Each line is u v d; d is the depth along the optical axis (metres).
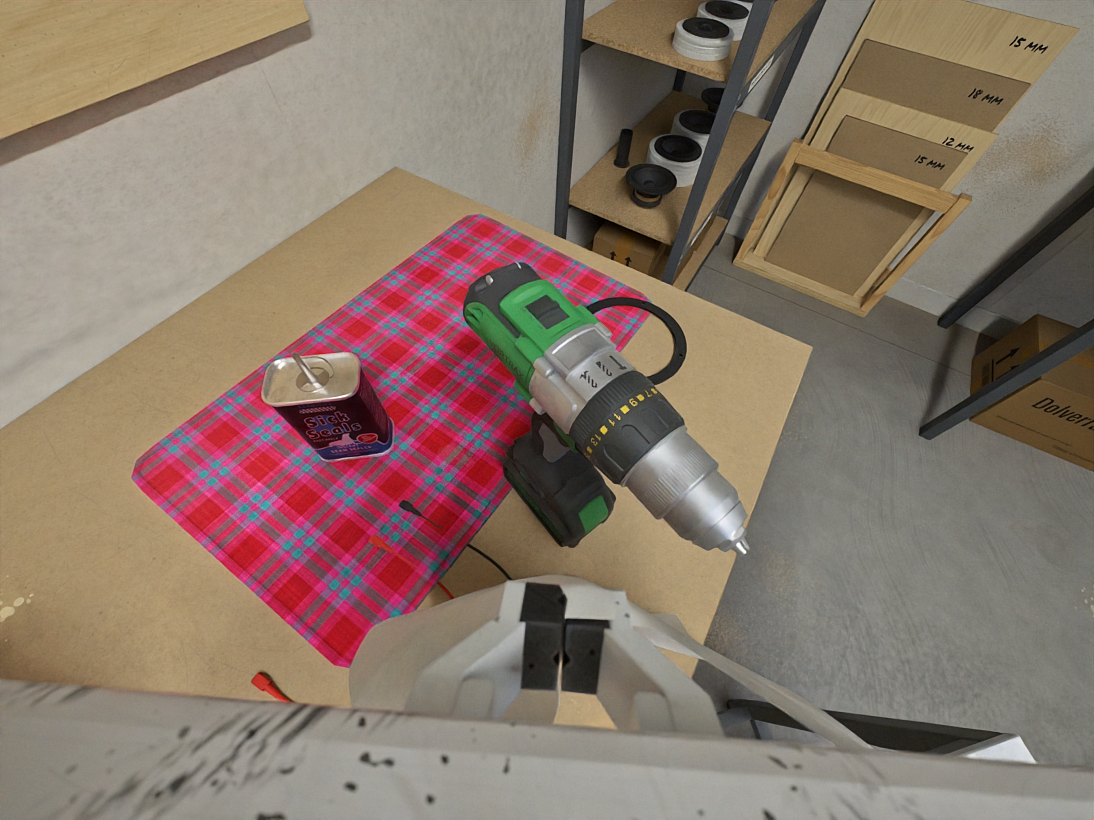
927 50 1.310
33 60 0.334
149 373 0.473
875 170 1.450
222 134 0.479
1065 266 1.533
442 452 0.442
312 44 0.514
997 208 1.512
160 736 0.053
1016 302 1.685
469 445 0.448
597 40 0.918
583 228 1.527
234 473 0.418
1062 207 1.428
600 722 0.338
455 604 0.165
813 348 1.717
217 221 0.515
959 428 1.562
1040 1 1.161
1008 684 1.149
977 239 1.603
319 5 0.501
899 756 0.059
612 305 0.559
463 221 0.630
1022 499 1.432
